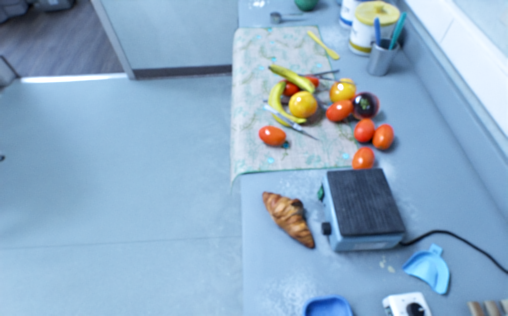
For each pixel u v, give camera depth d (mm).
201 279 1412
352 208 531
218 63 2285
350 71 917
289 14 1086
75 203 1685
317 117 797
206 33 2076
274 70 764
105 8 1903
